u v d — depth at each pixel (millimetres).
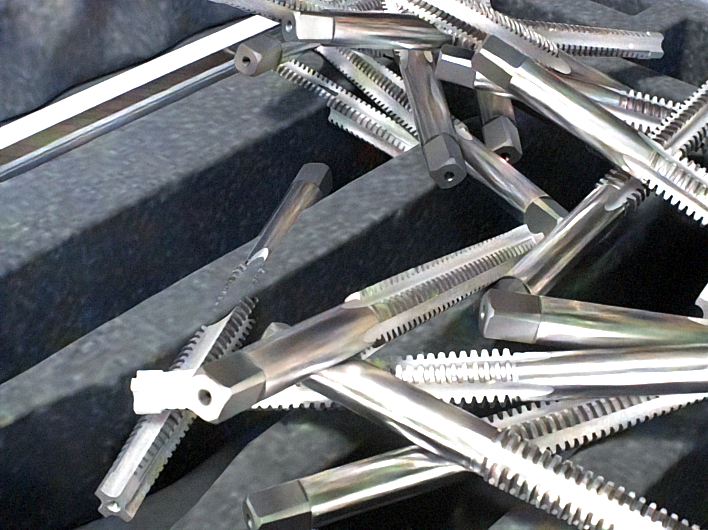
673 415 332
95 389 338
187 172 420
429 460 303
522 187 393
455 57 418
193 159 426
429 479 303
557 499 286
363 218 402
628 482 312
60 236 389
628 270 407
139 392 325
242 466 314
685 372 308
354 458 322
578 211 372
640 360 310
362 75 461
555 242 364
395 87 444
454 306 367
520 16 541
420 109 413
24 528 344
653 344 319
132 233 410
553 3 533
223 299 366
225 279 374
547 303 317
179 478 375
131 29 468
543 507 293
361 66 460
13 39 439
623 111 417
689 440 325
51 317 397
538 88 373
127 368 342
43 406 331
